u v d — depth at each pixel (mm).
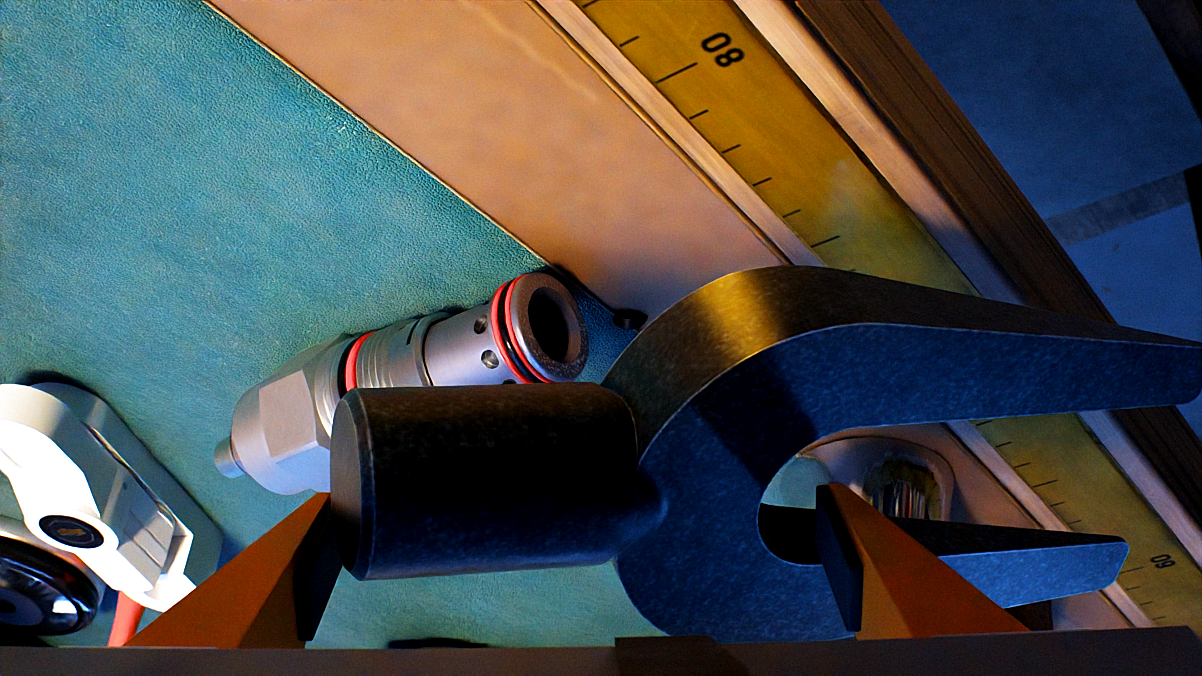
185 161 278
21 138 277
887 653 138
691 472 215
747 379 209
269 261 300
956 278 283
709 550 225
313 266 300
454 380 287
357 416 203
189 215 291
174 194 286
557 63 250
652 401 213
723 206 274
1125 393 235
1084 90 1050
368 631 439
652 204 276
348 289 305
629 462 211
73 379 344
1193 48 1055
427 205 281
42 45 256
